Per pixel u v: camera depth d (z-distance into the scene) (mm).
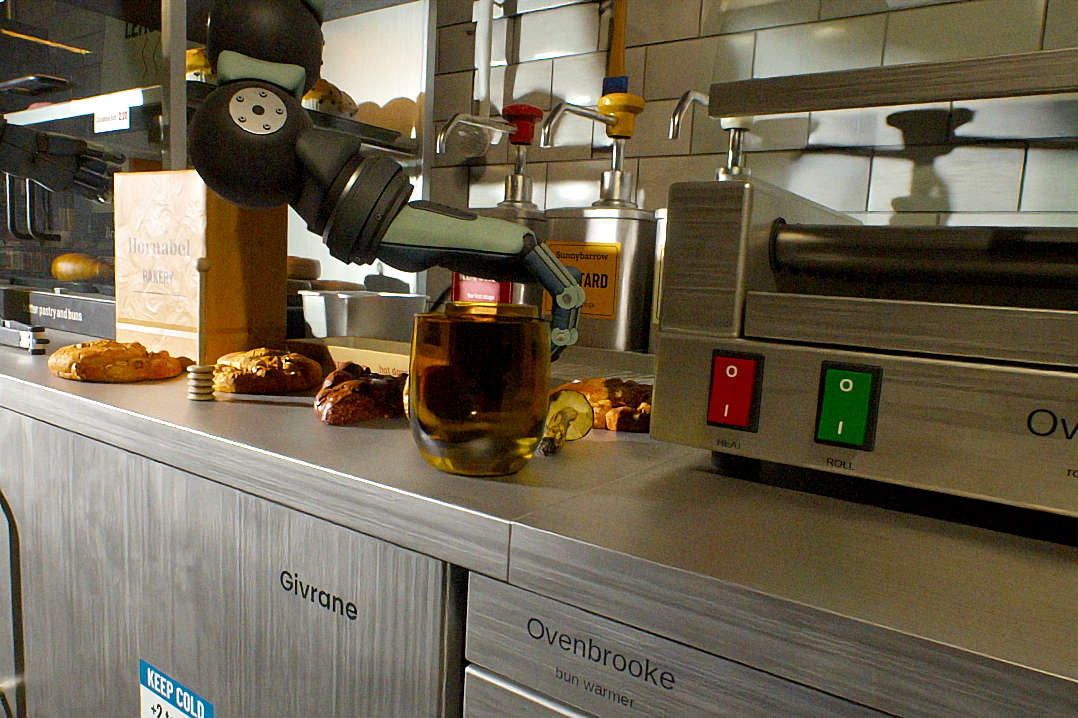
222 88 409
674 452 502
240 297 740
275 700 487
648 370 806
